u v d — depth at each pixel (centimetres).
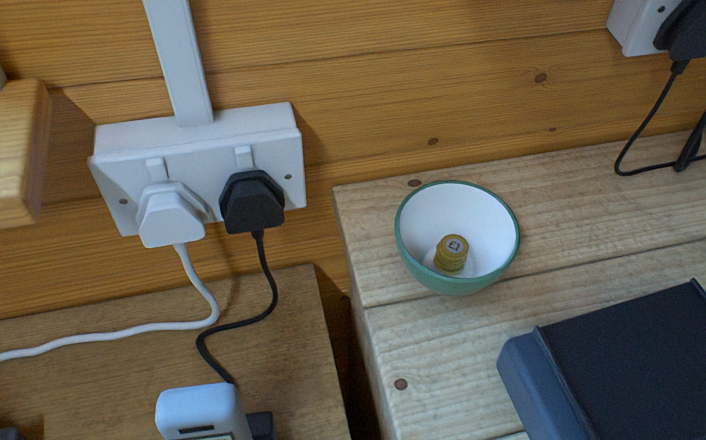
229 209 44.8
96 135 42.9
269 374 55.4
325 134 50.6
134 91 42.5
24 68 39.0
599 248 52.4
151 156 42.0
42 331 56.5
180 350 56.2
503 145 57.9
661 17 44.9
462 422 41.8
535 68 51.3
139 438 51.0
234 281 61.4
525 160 58.6
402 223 46.8
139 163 42.2
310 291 61.2
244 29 41.1
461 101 51.9
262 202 45.1
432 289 44.7
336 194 54.2
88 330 56.9
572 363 38.9
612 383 38.2
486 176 56.9
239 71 43.6
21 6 36.0
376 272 49.2
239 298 60.2
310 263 63.4
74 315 57.7
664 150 60.9
